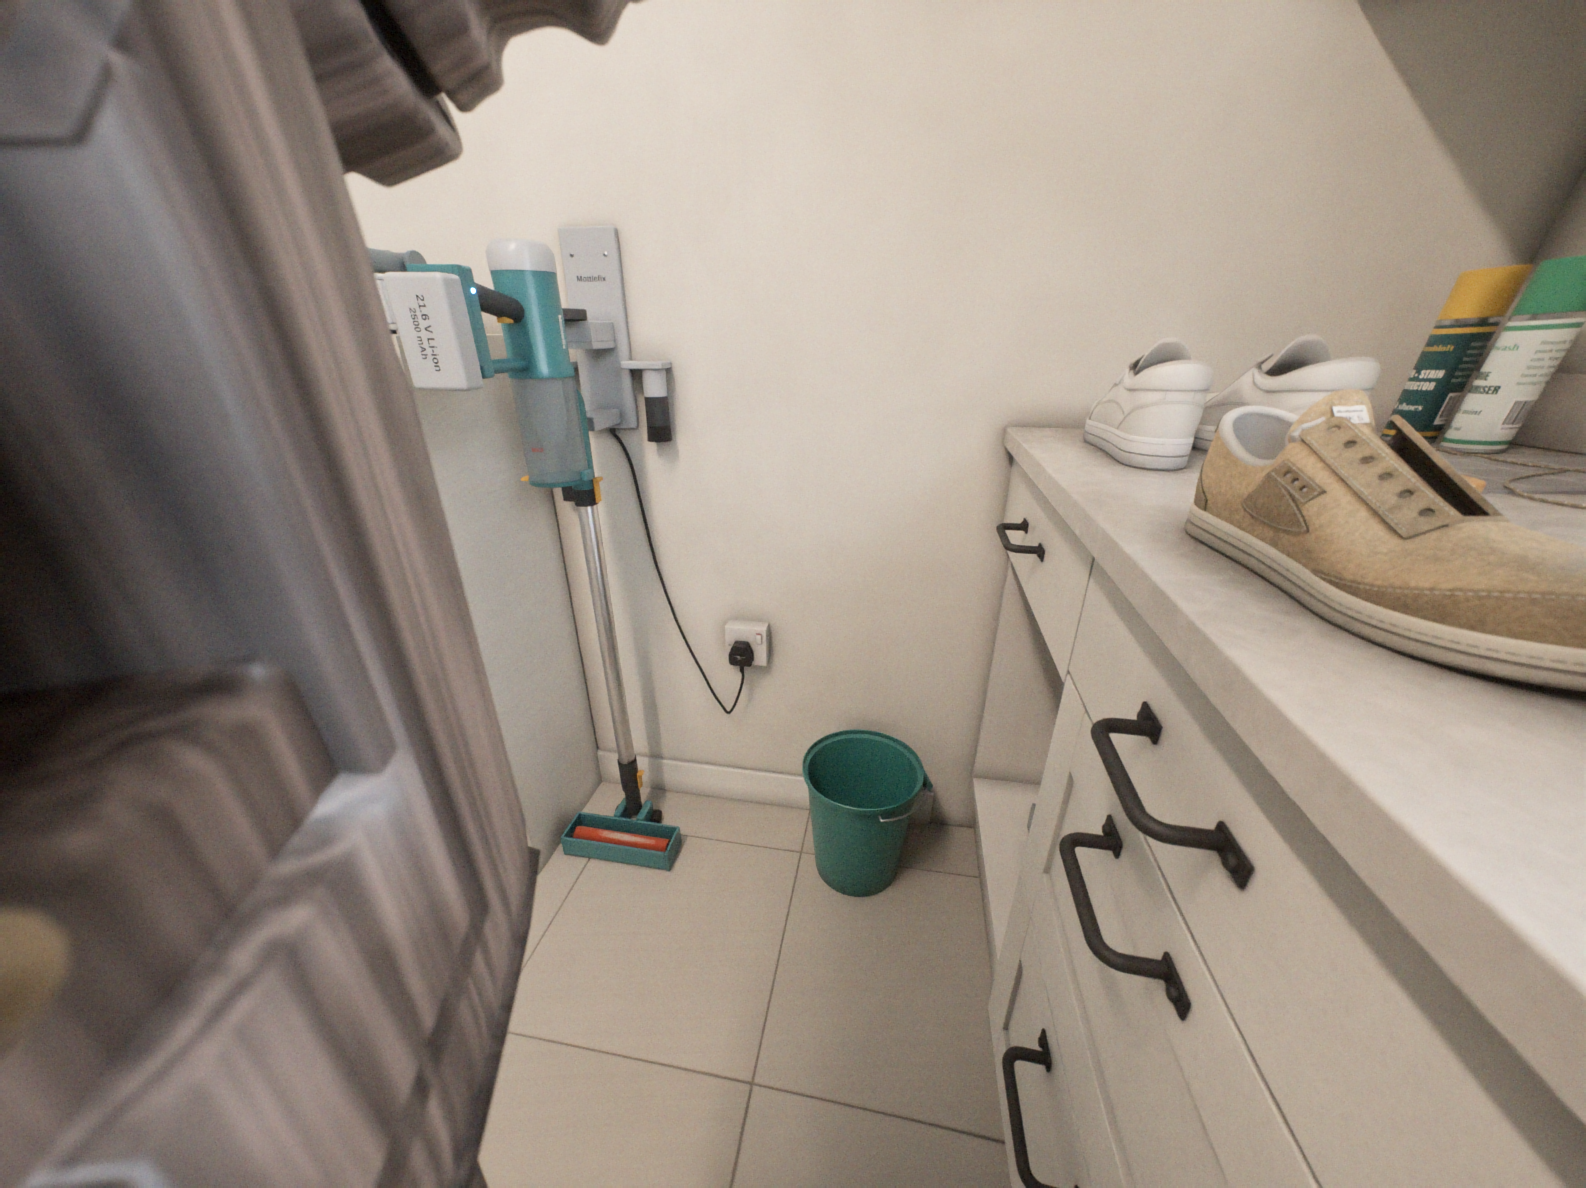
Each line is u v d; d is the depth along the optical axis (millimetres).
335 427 112
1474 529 293
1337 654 292
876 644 1209
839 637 1218
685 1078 909
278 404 87
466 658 168
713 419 1075
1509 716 247
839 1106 877
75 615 82
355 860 94
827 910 1172
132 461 77
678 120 893
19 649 81
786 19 823
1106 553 470
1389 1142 220
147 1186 61
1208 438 770
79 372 73
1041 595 742
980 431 1000
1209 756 337
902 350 969
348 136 178
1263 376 681
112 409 75
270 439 87
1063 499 604
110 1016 65
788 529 1138
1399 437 362
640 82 883
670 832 1303
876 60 823
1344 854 215
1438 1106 203
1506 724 242
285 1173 78
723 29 840
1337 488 339
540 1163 824
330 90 166
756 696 1319
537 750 1209
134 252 71
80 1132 61
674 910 1172
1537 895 172
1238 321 872
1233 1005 303
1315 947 253
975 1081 905
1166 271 862
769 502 1122
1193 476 646
